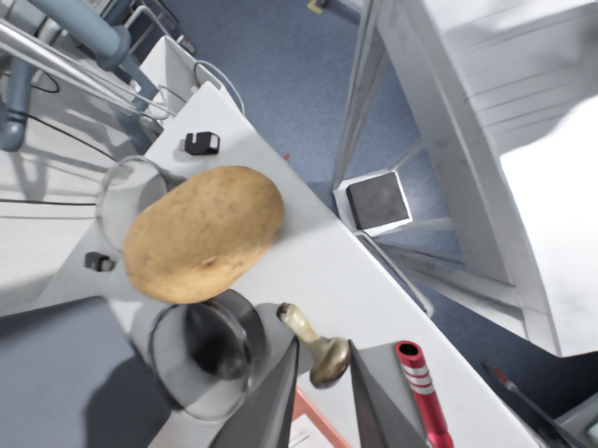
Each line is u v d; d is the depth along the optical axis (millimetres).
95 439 97
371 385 69
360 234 197
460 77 92
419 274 203
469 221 115
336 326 111
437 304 825
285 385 73
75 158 542
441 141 121
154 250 62
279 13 1142
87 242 183
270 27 1155
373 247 194
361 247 110
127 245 66
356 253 110
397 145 910
